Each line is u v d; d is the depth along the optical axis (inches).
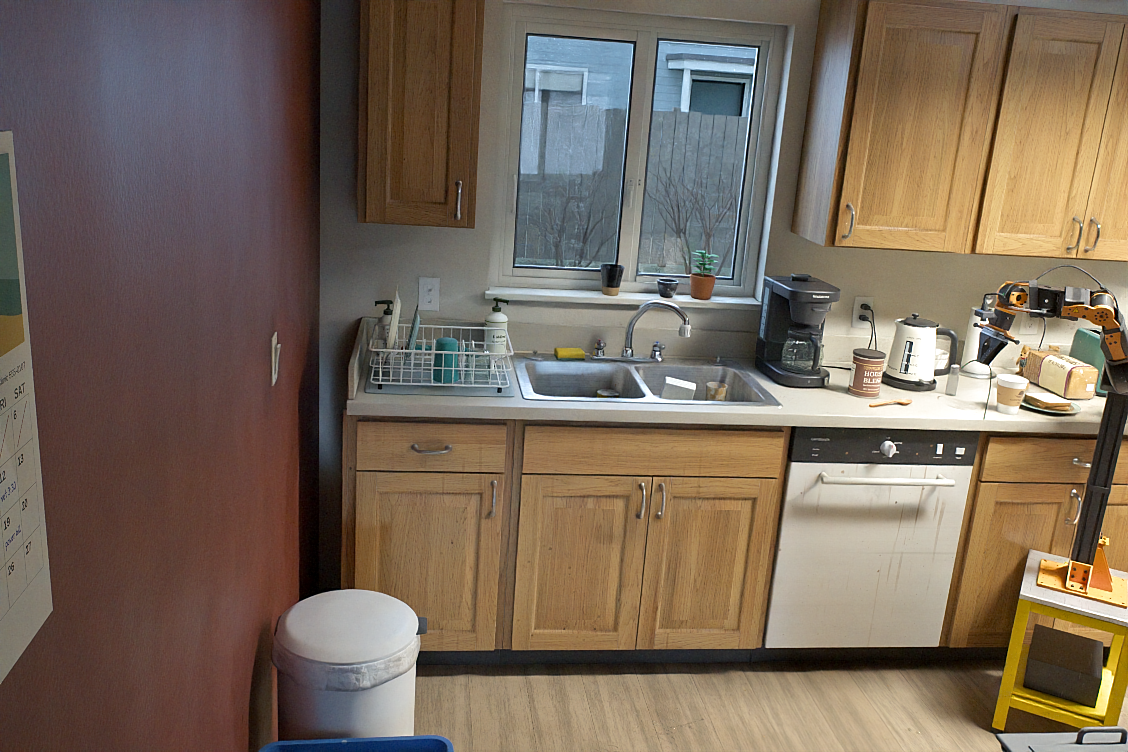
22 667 35.53
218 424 68.82
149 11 48.84
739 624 127.11
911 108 122.53
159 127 51.32
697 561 123.80
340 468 140.05
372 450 114.62
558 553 121.15
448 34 113.84
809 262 140.20
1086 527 117.56
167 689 56.80
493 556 120.15
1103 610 114.13
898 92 121.79
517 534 120.61
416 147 116.59
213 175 64.65
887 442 122.05
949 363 132.72
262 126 83.07
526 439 116.56
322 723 87.36
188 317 59.00
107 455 44.47
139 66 47.46
